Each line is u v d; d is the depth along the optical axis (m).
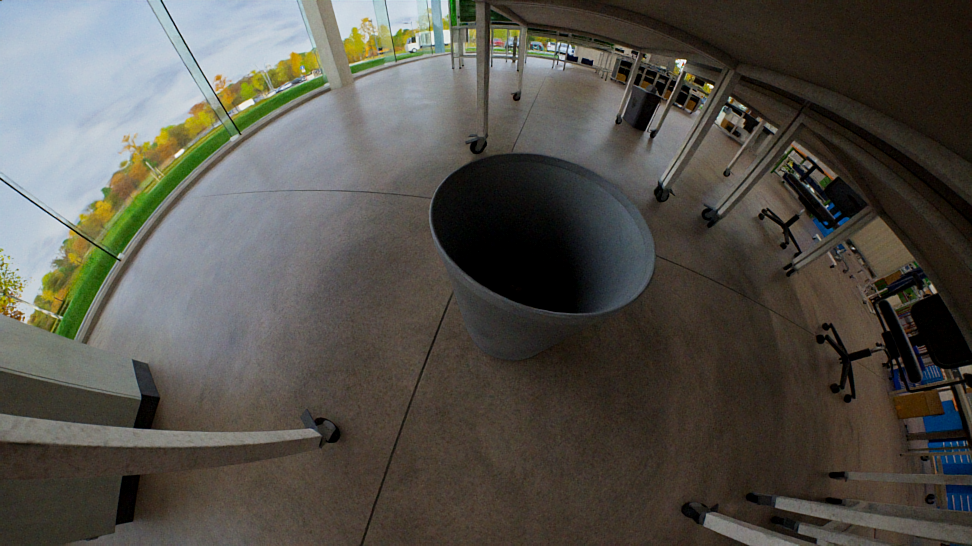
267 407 0.436
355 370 0.500
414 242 0.688
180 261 0.777
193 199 1.313
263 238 0.761
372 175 0.911
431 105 1.481
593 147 1.061
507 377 0.491
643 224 0.236
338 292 0.608
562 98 1.711
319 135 1.378
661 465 0.350
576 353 0.510
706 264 0.643
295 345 0.527
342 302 0.591
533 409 0.454
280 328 0.552
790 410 0.302
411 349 0.526
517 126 1.170
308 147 1.258
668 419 0.405
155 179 7.252
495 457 0.406
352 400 0.464
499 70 2.822
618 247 0.293
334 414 0.445
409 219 0.741
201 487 0.264
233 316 0.573
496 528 0.324
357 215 0.770
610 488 0.346
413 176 0.879
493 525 0.328
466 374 0.497
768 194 1.255
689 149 0.533
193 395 0.414
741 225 0.810
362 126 1.330
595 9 0.277
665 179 0.722
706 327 0.516
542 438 0.421
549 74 2.864
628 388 0.458
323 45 2.287
